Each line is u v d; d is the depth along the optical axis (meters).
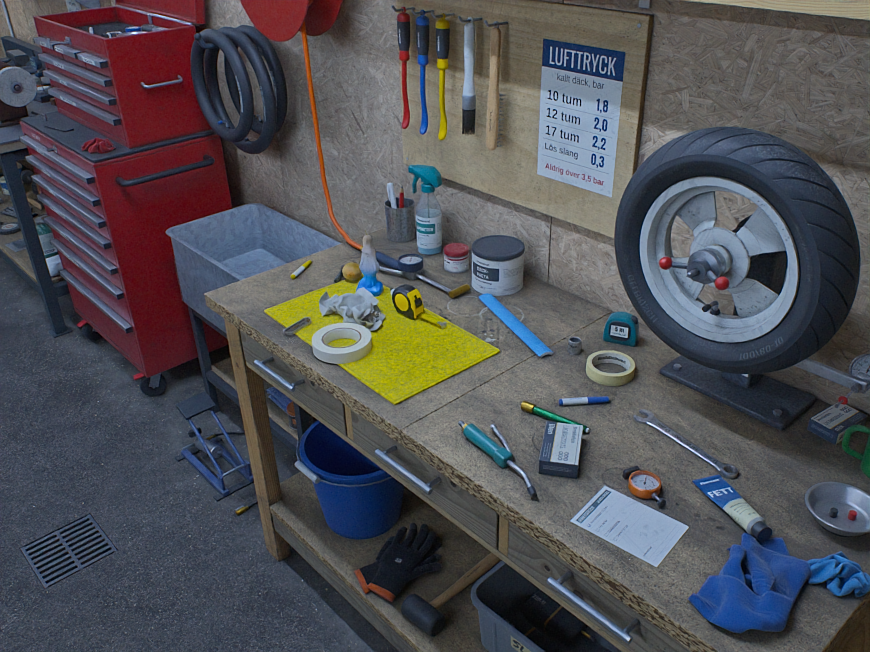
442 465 1.389
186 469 2.723
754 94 1.391
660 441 1.408
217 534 2.455
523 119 1.794
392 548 2.043
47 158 2.925
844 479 1.312
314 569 2.323
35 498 2.617
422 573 1.985
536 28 1.674
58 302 3.478
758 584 1.088
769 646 1.041
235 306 1.879
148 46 2.569
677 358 1.612
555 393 1.542
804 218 1.125
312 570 2.320
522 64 1.738
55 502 2.598
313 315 1.823
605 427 1.447
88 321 3.342
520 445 1.409
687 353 1.367
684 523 1.235
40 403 3.083
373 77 2.169
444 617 1.845
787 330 1.212
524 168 1.846
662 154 1.273
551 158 1.772
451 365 1.629
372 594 1.959
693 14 1.421
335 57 2.265
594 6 1.568
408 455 1.533
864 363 1.325
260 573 2.315
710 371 1.569
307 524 2.172
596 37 1.571
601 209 1.719
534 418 1.475
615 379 1.550
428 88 1.994
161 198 2.758
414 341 1.713
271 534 2.307
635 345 1.685
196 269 2.565
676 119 1.522
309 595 2.241
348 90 2.275
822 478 1.315
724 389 1.515
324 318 1.810
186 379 3.201
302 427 2.420
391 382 1.581
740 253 1.253
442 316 1.813
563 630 1.804
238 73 2.349
